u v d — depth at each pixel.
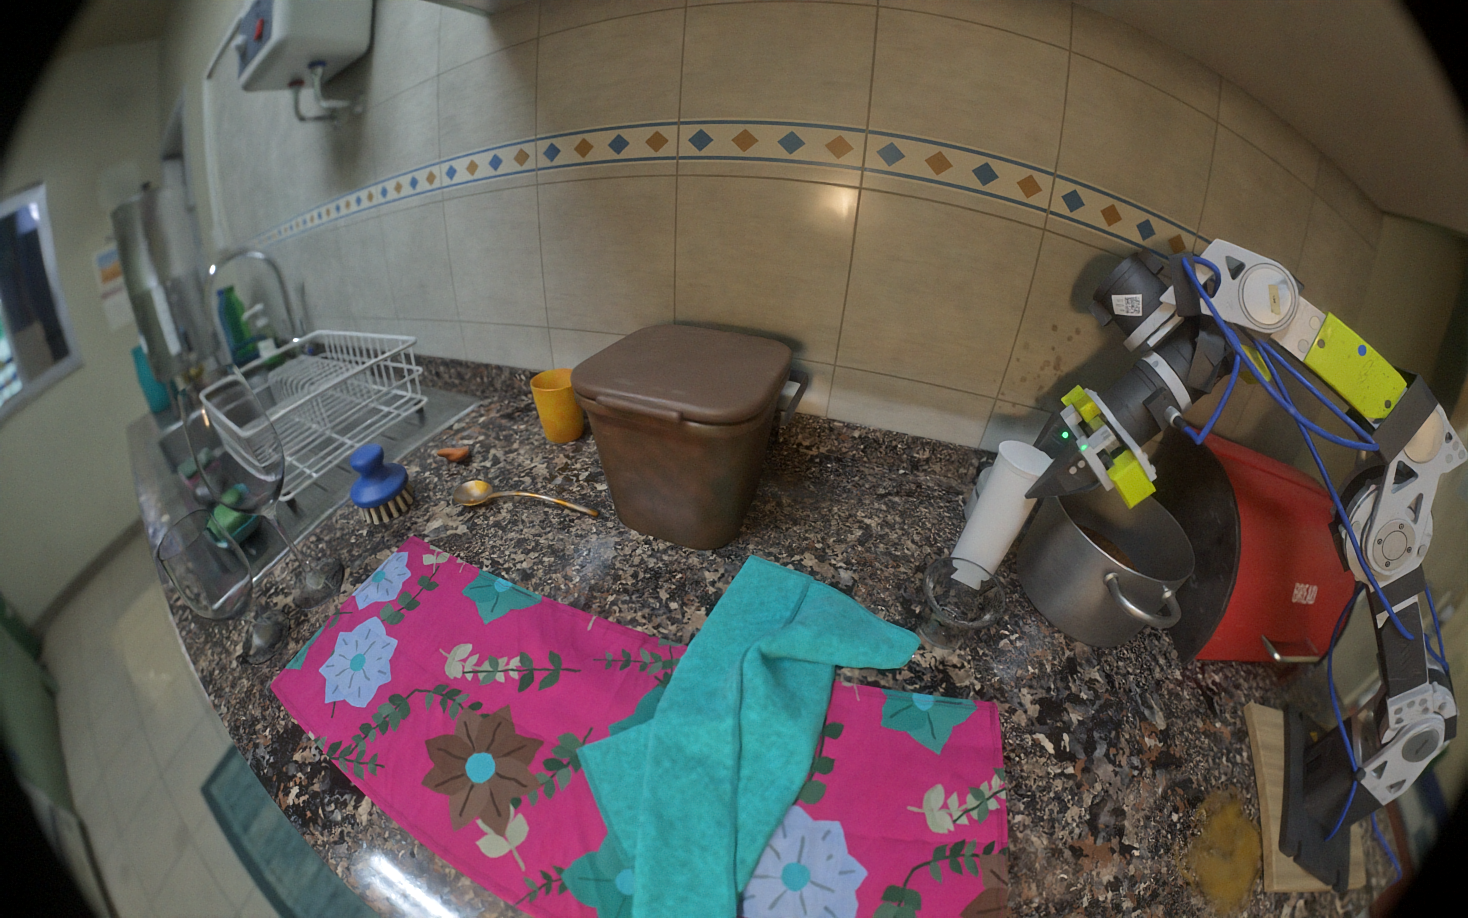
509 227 0.483
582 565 0.361
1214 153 0.210
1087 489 0.247
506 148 0.422
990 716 0.250
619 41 0.330
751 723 0.231
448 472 0.453
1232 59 0.125
